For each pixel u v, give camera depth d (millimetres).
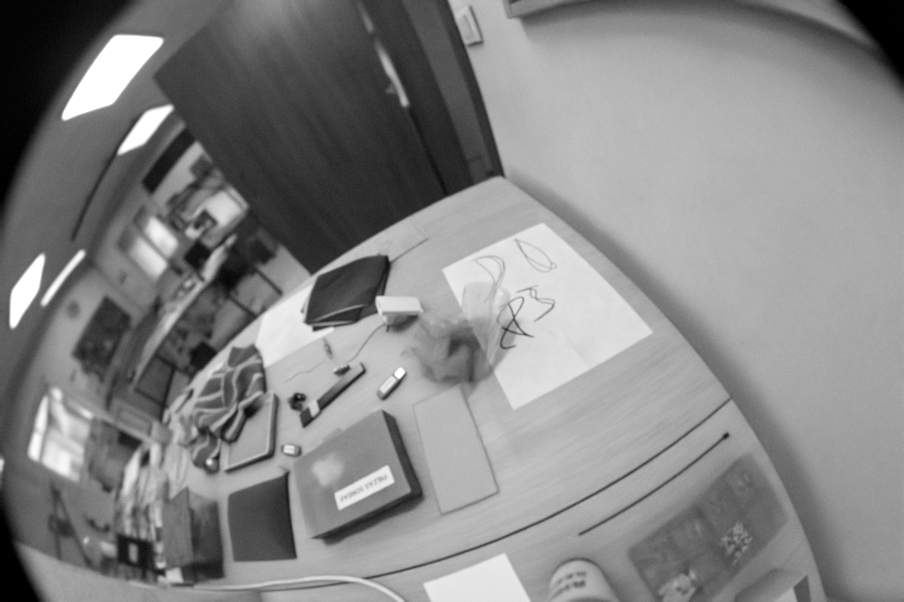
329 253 1670
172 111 971
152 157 1231
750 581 151
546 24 190
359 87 947
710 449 241
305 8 434
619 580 210
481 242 506
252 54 505
